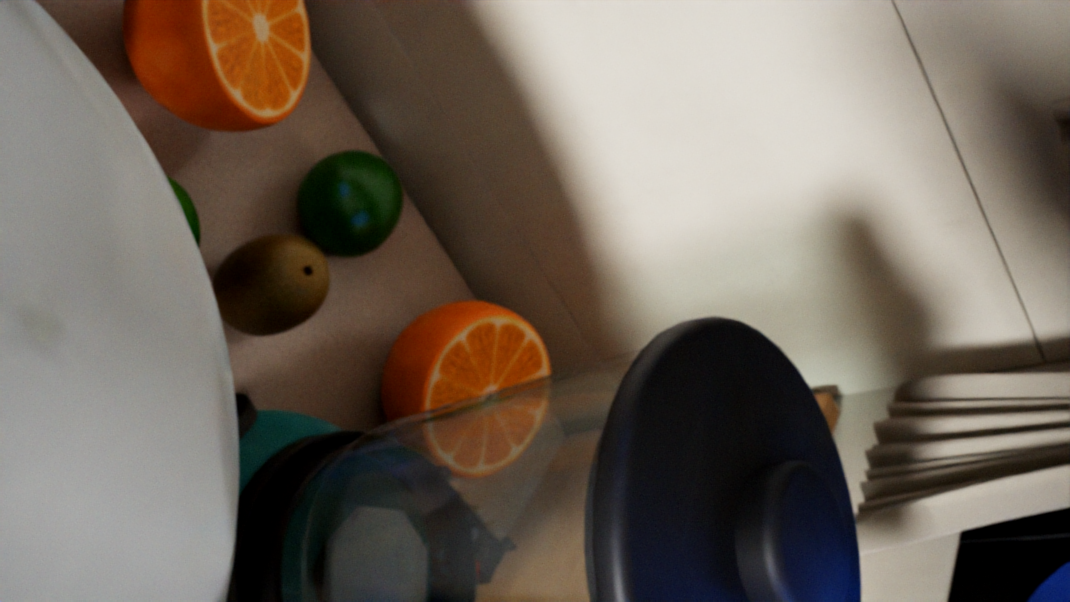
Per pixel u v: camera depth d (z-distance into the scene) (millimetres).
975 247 550
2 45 271
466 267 717
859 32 508
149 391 285
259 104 516
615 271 664
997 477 470
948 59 497
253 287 507
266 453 413
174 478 285
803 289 612
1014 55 483
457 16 599
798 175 569
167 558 279
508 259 696
